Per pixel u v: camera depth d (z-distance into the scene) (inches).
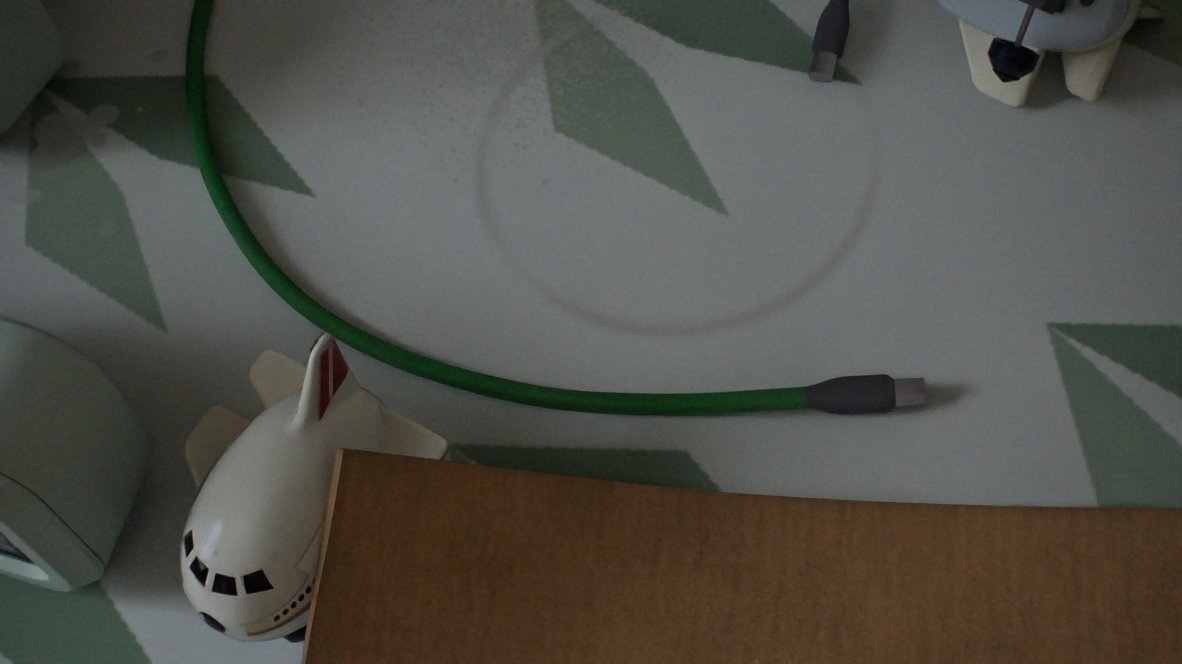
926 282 19.01
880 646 16.96
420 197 20.34
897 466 18.02
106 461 17.42
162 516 18.78
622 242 19.72
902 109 20.12
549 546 17.18
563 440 18.64
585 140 20.44
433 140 20.71
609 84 20.79
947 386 18.38
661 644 17.10
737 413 18.54
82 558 17.37
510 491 17.10
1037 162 19.56
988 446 18.00
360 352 19.46
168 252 20.42
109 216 20.78
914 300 18.92
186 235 20.50
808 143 20.05
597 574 17.25
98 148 21.30
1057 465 17.81
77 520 17.08
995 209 19.34
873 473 18.02
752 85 20.53
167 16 22.19
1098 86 19.54
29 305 20.32
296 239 20.28
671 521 17.52
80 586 17.89
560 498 17.29
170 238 20.51
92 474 17.19
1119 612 16.79
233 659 17.90
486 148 20.56
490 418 18.87
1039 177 19.47
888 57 20.49
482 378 18.84
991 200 19.40
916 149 19.84
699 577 17.34
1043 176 19.47
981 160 19.66
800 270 19.27
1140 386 18.11
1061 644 16.73
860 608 17.16
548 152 20.42
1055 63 20.18
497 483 17.05
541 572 17.13
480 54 21.24
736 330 19.01
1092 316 18.56
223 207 20.33
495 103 20.86
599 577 17.25
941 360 18.54
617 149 20.33
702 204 19.83
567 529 17.26
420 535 16.70
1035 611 16.92
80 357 16.72
